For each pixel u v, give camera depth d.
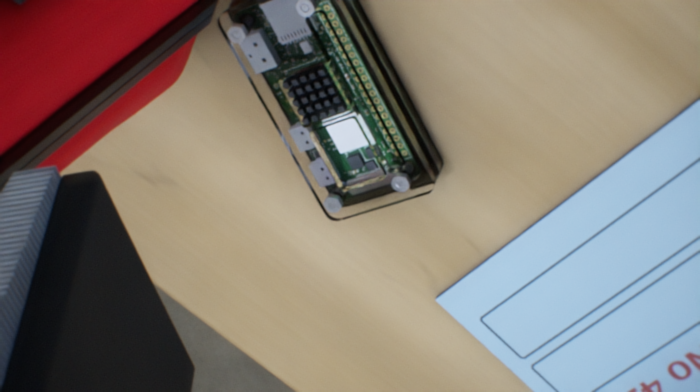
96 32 0.326
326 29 0.415
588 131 0.414
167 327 0.073
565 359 0.456
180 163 0.461
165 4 0.359
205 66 0.439
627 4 0.390
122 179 0.471
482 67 0.413
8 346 0.060
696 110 0.398
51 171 0.067
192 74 0.442
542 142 0.420
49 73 0.312
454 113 0.423
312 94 0.418
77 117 0.338
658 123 0.406
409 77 0.421
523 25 0.402
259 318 0.485
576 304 0.444
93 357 0.064
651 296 0.435
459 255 0.449
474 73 0.414
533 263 0.440
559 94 0.410
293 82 0.418
